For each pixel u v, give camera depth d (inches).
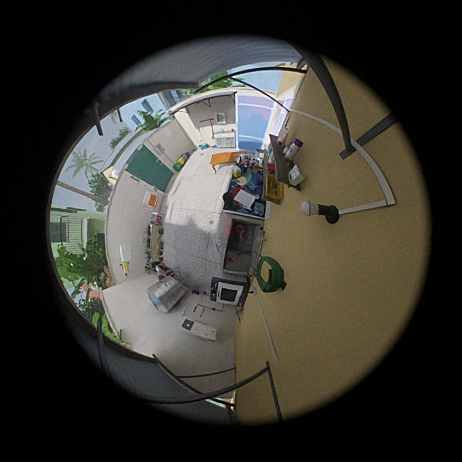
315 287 5.82
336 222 4.80
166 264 76.79
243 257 49.99
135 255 34.27
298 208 16.59
